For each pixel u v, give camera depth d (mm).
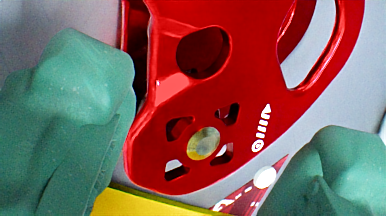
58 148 58
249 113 153
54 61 67
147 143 130
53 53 68
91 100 67
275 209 89
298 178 86
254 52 145
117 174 165
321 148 87
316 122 234
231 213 216
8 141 55
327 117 239
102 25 143
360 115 259
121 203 161
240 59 142
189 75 135
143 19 141
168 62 129
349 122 254
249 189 218
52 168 55
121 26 148
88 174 58
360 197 81
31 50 129
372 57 246
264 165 220
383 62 255
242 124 153
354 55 235
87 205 56
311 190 83
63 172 55
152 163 133
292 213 85
